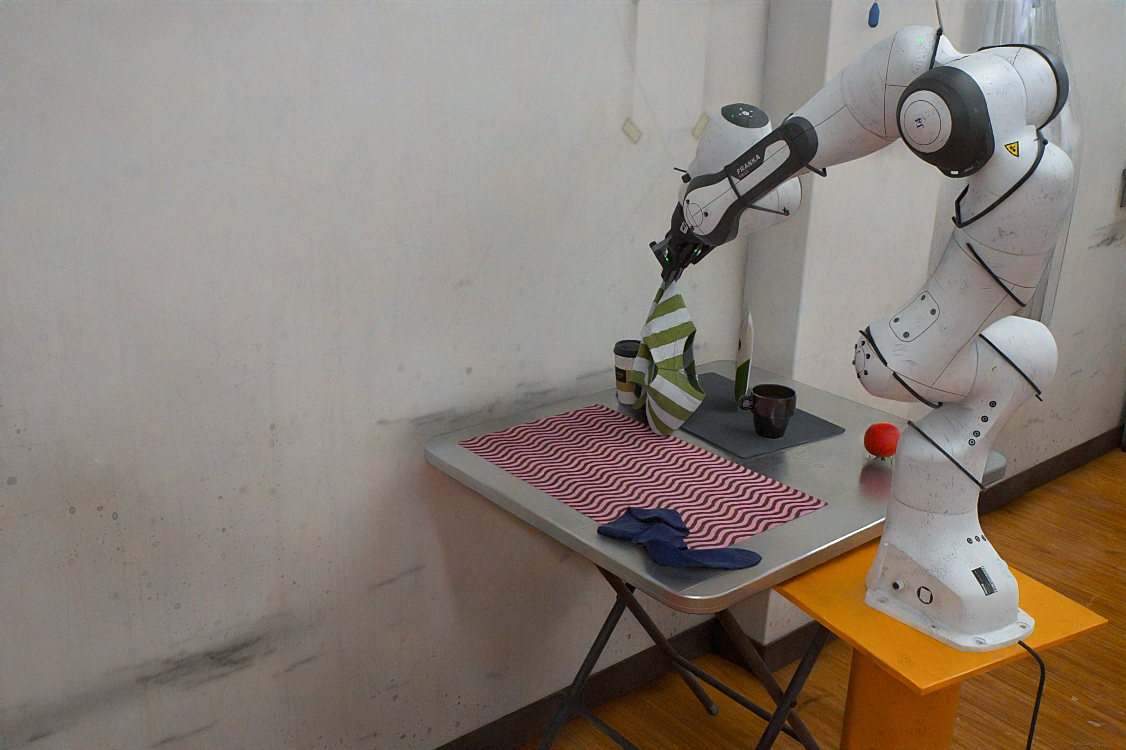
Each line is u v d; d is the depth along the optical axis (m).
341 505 1.822
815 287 2.243
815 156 1.389
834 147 1.378
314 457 1.763
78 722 1.626
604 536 1.546
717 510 1.632
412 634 2.001
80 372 1.487
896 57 1.277
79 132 1.402
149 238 1.497
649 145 2.045
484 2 1.733
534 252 1.938
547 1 1.809
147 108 1.448
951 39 2.310
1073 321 3.396
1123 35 3.098
